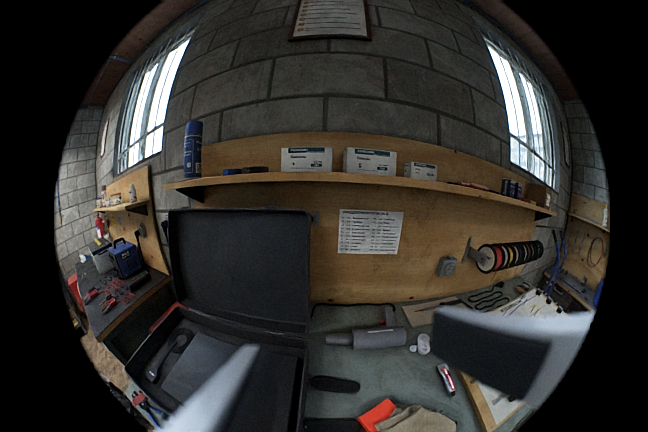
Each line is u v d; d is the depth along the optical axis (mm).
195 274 398
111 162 422
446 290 569
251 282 402
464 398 143
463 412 104
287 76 388
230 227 400
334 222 496
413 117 418
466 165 425
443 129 420
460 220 481
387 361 332
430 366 284
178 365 169
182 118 412
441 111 402
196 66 333
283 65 373
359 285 559
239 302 402
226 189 474
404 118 421
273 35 321
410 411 156
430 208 474
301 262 404
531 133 410
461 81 350
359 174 311
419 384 238
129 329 232
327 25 304
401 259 526
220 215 399
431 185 311
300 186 468
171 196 509
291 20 294
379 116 425
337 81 394
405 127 430
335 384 265
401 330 380
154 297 468
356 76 386
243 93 401
